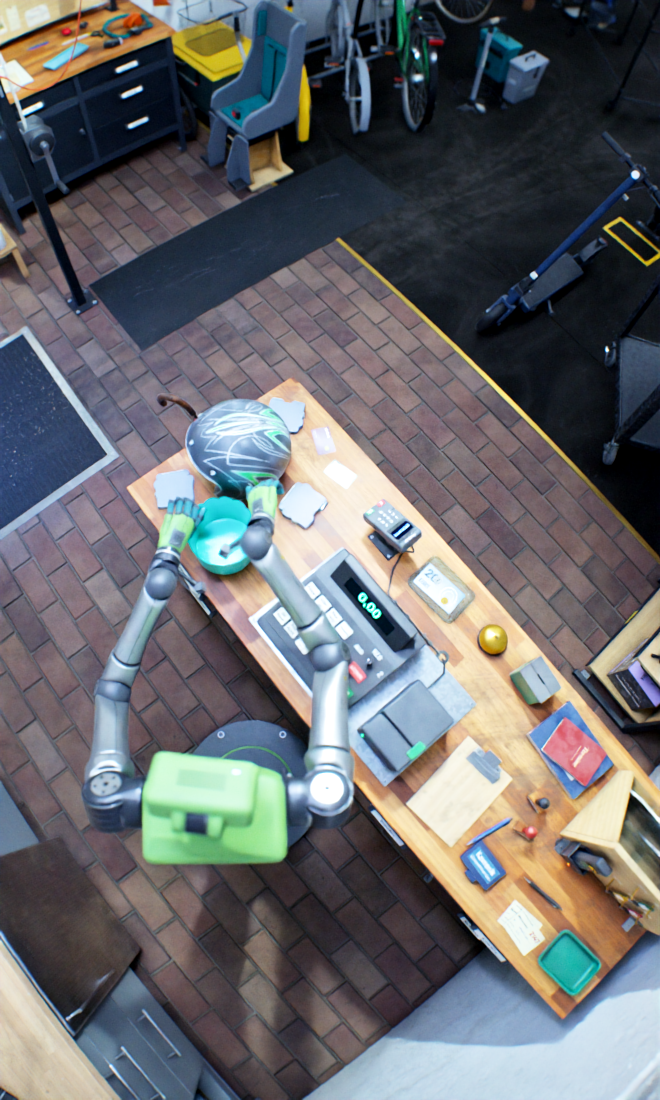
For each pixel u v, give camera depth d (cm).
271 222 338.6
